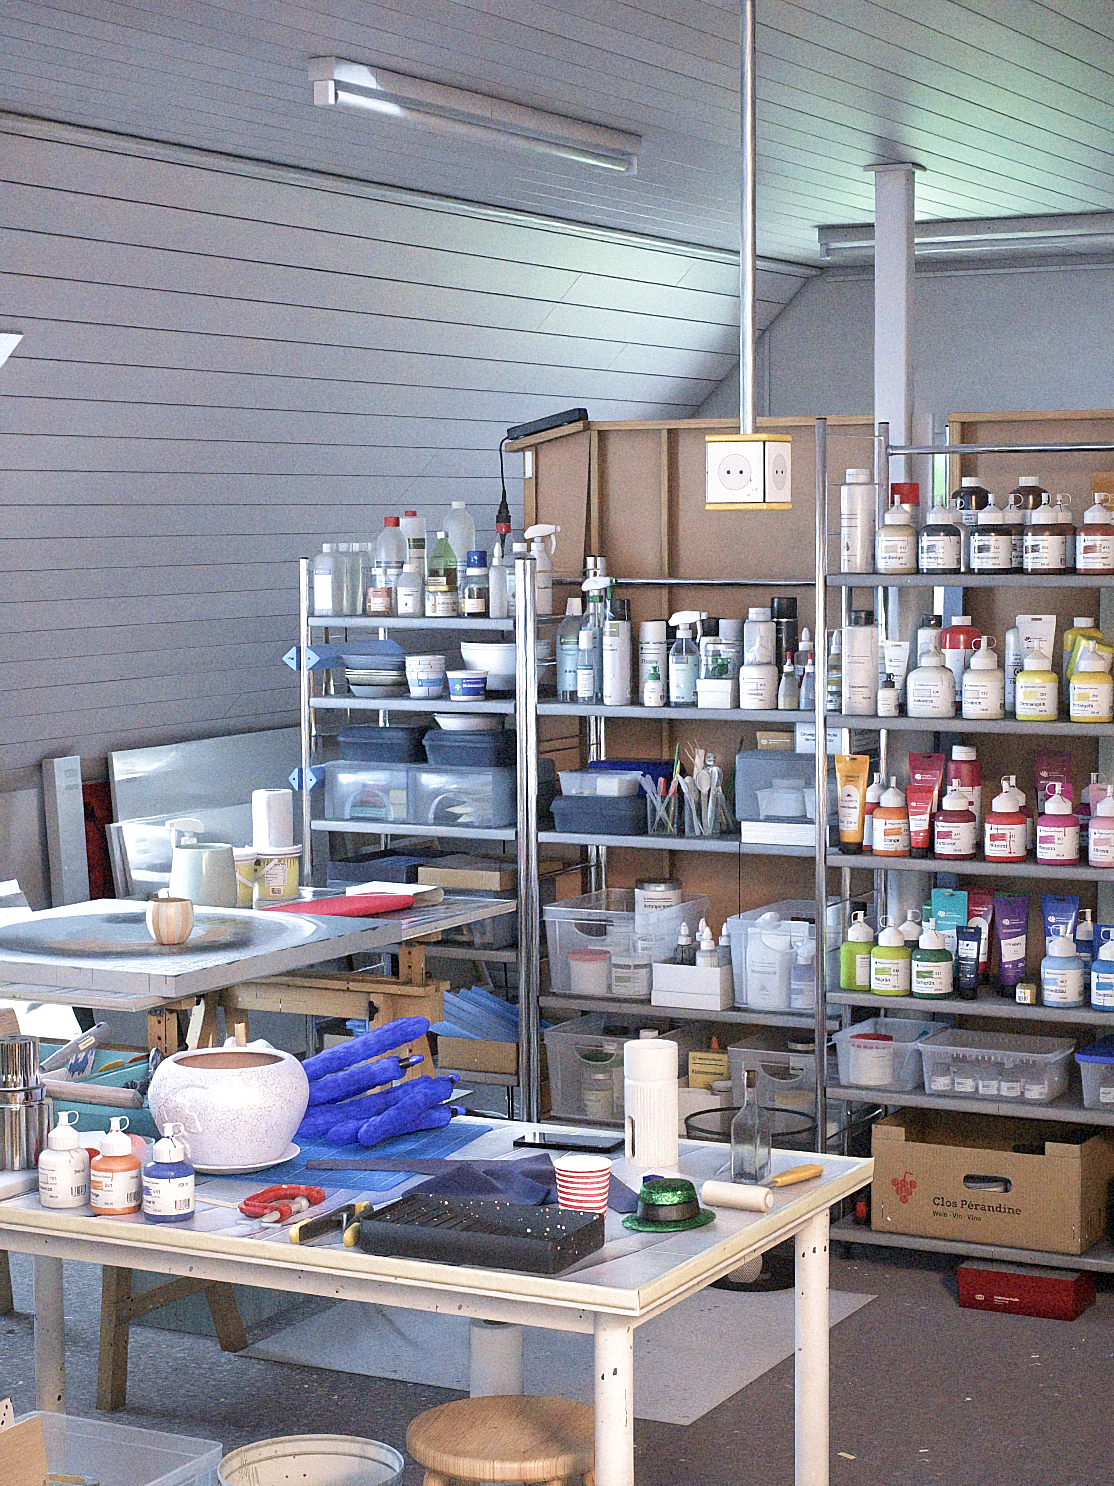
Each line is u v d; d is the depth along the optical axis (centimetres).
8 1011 487.8
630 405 918.9
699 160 650.4
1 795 813.6
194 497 753.6
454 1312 371.1
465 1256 365.9
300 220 679.5
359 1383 553.6
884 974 607.4
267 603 840.1
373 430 798.6
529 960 675.8
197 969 539.9
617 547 706.9
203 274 667.4
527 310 807.9
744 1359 566.6
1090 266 896.9
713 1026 704.3
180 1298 559.4
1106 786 601.6
